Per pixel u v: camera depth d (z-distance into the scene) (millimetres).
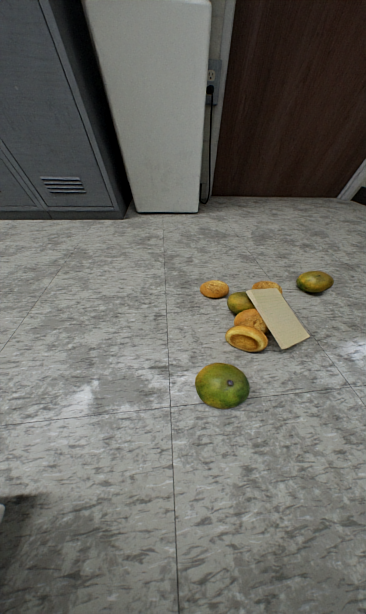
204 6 425
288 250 643
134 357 318
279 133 907
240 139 913
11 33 391
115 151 784
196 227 772
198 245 647
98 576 161
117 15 424
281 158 1004
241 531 182
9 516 184
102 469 212
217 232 740
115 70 492
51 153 574
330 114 862
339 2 613
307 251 643
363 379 303
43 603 151
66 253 573
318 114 858
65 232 689
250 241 688
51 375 290
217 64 653
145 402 266
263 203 1090
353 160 1048
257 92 777
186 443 232
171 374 298
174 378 293
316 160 1030
